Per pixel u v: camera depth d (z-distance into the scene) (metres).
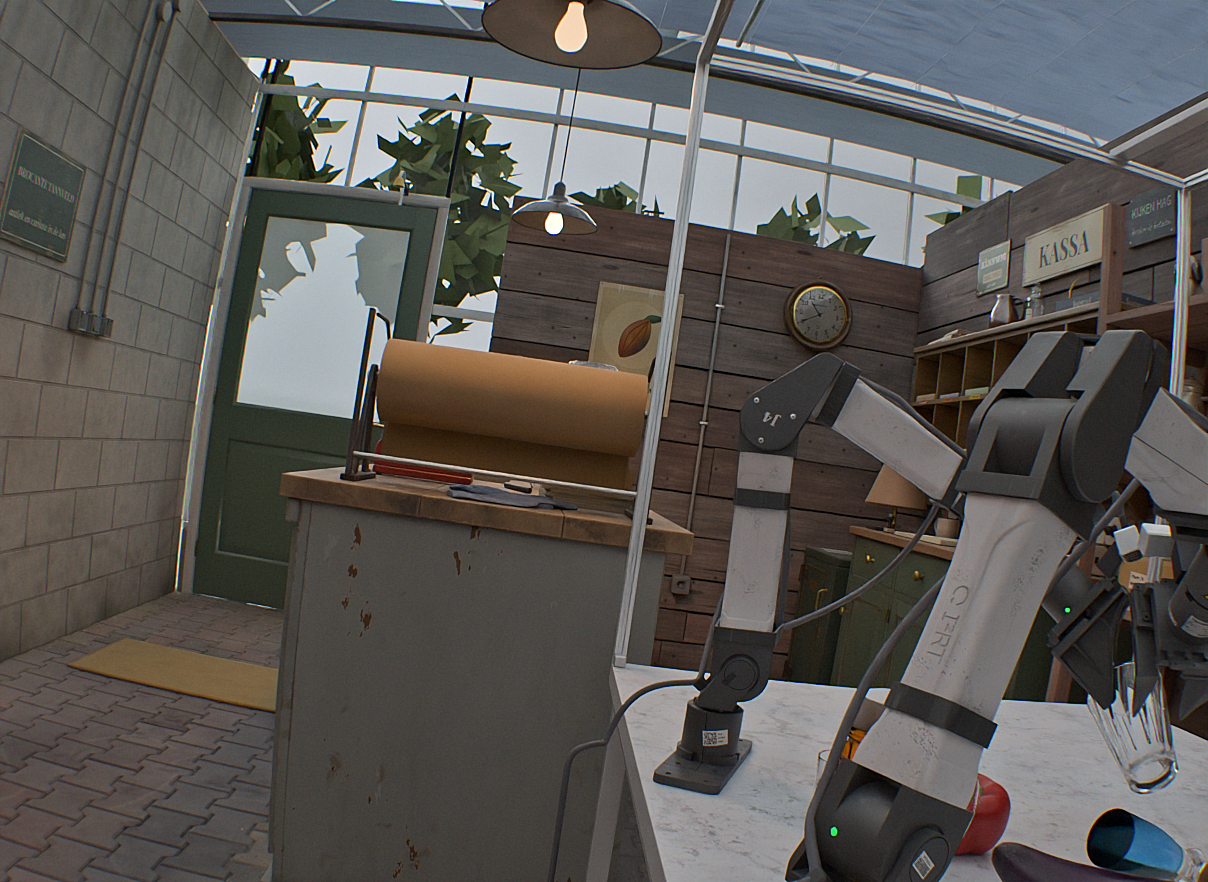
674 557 4.480
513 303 4.413
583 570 1.693
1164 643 0.753
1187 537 0.709
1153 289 2.548
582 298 4.438
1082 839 0.844
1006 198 3.654
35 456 3.035
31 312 2.853
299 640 1.657
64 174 2.870
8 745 2.207
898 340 4.552
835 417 0.974
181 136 3.867
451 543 1.676
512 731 1.687
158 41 3.375
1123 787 1.035
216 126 4.266
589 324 4.440
